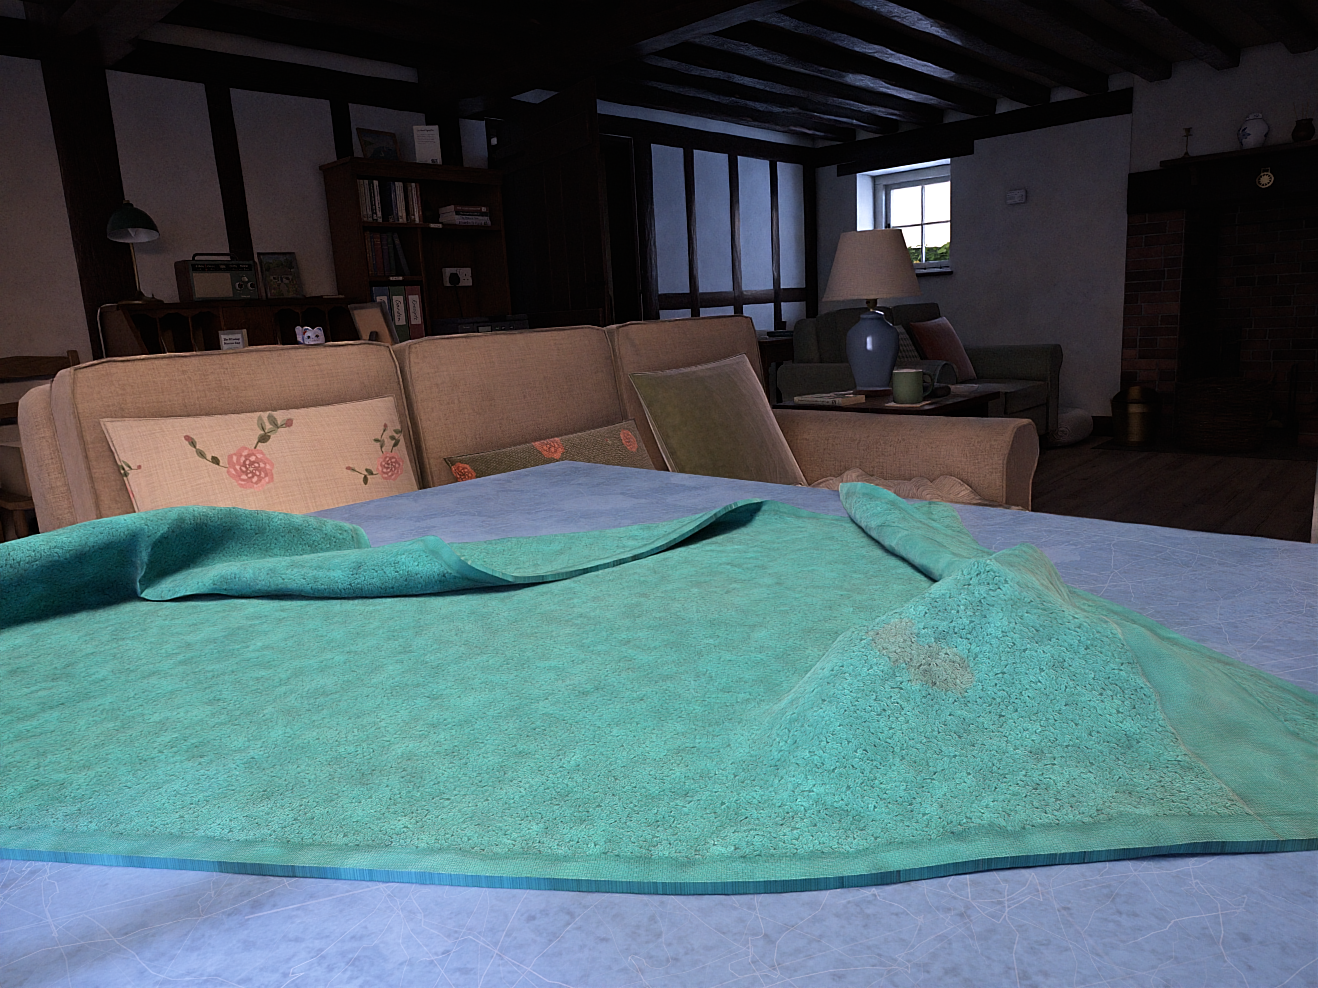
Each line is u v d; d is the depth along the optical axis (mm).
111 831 270
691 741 306
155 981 211
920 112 5806
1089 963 200
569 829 257
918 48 4352
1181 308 5301
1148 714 284
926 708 290
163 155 3531
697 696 341
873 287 2692
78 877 254
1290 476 4258
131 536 494
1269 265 5646
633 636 408
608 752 301
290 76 3855
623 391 2099
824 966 204
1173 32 4136
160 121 3513
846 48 4423
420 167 4044
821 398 2706
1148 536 535
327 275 4063
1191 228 5302
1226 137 4991
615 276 5611
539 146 4199
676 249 5729
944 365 4039
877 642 311
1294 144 4657
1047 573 358
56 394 1335
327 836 261
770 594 456
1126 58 4595
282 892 242
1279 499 3833
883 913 220
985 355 5220
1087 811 249
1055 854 234
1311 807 247
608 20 3429
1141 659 300
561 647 399
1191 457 4852
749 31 3938
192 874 253
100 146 3369
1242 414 4799
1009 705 290
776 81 4694
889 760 273
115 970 216
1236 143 4965
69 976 215
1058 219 5656
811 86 4920
